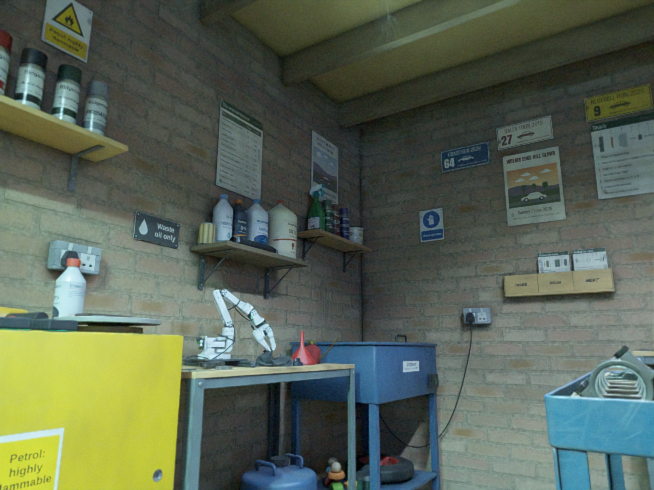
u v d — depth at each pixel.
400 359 2.267
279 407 2.205
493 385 2.563
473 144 2.882
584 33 2.352
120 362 1.111
